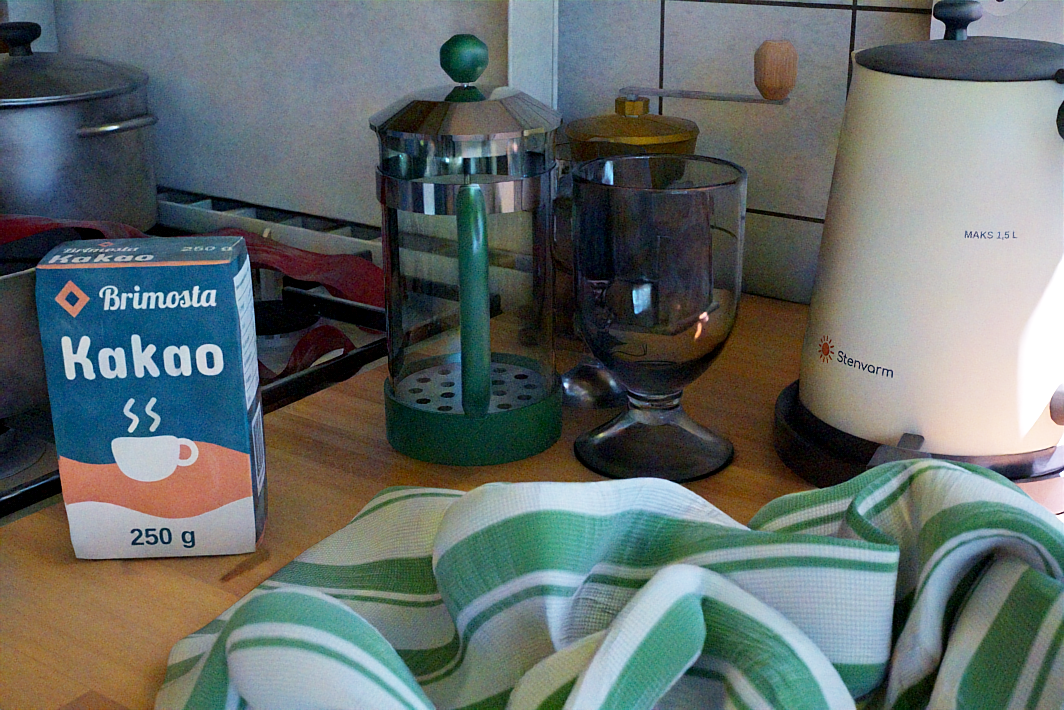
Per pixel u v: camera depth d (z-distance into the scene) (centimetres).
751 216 100.8
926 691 49.3
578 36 105.3
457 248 66.0
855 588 49.1
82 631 58.4
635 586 54.6
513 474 73.0
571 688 46.4
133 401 61.6
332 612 45.5
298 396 90.1
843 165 68.8
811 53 94.4
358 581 61.6
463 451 73.7
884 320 67.0
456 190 69.0
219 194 124.5
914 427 67.2
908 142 64.7
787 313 98.5
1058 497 67.2
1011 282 64.7
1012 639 46.1
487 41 102.3
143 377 61.3
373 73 109.9
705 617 49.8
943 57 64.2
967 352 65.6
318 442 77.3
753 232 101.1
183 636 58.0
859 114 67.3
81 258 60.7
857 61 67.9
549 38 98.4
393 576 61.3
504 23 101.0
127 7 125.6
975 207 63.9
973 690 46.9
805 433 74.1
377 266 105.9
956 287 65.0
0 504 71.2
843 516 55.6
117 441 62.2
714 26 98.2
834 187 70.1
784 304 100.5
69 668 55.7
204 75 121.8
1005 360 65.6
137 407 61.7
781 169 98.3
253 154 120.5
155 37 124.4
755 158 99.3
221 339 61.0
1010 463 67.1
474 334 66.5
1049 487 66.8
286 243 118.8
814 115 95.6
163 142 127.4
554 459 74.8
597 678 43.6
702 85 100.2
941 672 47.5
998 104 62.8
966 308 65.1
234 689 45.9
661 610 45.2
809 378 72.3
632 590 54.6
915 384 66.7
